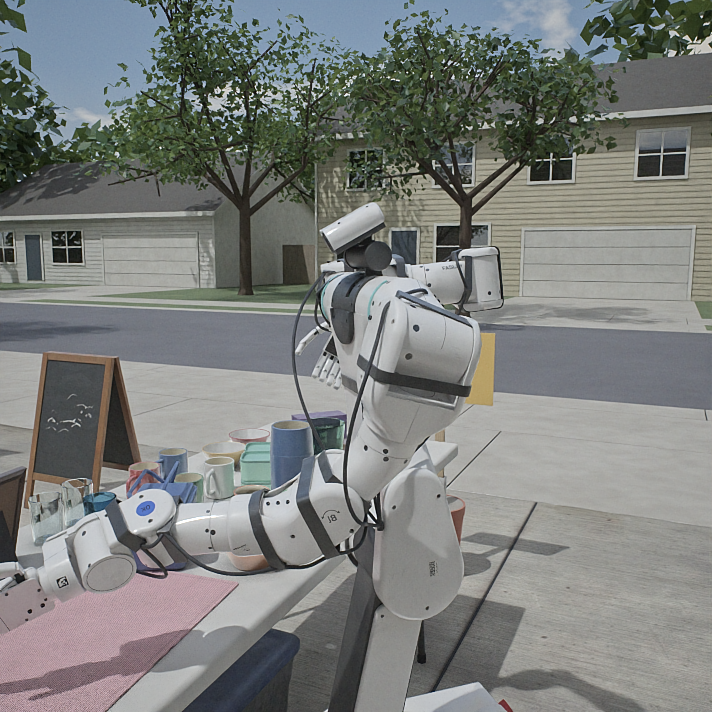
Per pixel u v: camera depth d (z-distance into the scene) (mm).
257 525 1012
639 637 2552
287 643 1989
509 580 2993
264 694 1857
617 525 3604
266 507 1037
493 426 5667
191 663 1112
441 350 930
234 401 6599
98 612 1261
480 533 3495
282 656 1925
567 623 2647
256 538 1012
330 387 7302
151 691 1041
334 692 1296
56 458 3763
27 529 1649
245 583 1381
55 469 3758
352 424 905
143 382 7558
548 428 5607
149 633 1192
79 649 1144
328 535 993
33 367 8532
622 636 2559
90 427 3688
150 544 1006
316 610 2737
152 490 1064
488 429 5574
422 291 1012
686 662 2398
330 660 2402
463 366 947
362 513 983
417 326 920
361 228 1093
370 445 974
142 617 1244
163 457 1927
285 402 6560
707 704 2175
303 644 2499
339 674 1288
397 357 909
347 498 950
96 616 1248
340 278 1245
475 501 3947
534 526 3587
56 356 3827
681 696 2214
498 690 2240
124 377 7861
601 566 3131
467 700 1592
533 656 2429
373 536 1225
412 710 1557
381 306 960
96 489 3625
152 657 1121
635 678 2306
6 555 1398
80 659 1116
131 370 8331
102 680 1061
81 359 3751
